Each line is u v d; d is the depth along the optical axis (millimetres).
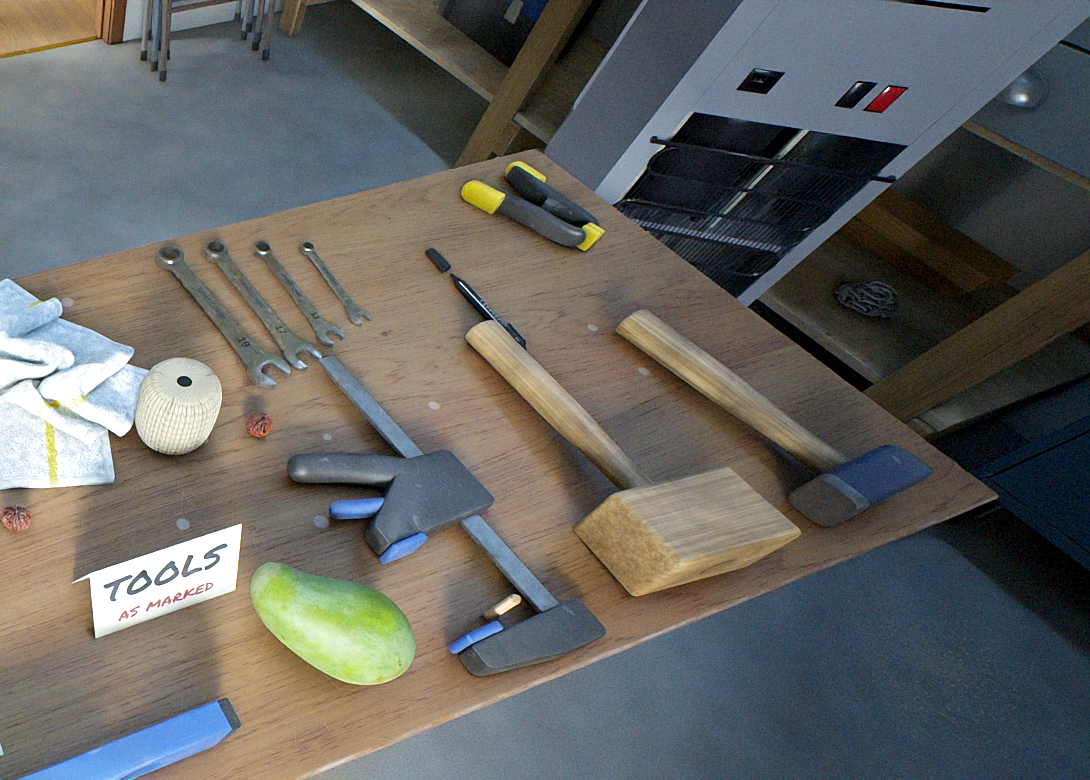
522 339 710
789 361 700
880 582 1366
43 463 642
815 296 1476
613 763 1194
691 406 671
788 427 622
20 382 666
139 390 688
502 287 765
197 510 617
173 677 536
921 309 1450
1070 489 1230
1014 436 1550
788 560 581
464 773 1189
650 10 1032
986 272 1397
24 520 599
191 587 555
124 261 799
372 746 507
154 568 527
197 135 2242
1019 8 742
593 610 560
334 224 828
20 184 2115
